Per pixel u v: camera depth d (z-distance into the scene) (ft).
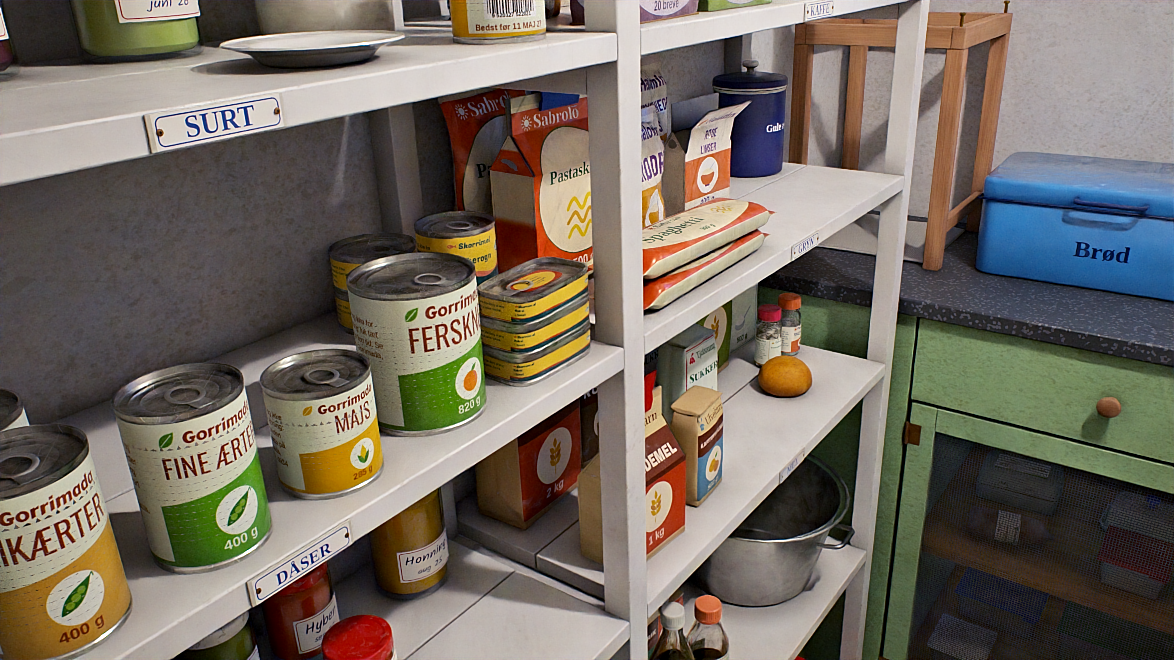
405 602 3.353
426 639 3.172
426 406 2.309
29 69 2.108
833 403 4.659
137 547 1.941
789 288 5.471
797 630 4.938
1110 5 5.429
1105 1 5.437
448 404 2.330
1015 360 4.856
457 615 3.281
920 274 5.407
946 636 5.710
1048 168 5.367
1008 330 4.786
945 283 5.256
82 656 1.643
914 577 5.672
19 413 1.775
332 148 3.060
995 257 5.310
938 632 6.226
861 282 5.318
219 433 1.780
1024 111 5.894
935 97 6.190
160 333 2.701
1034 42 5.730
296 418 2.005
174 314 2.725
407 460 2.233
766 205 4.232
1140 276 4.919
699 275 3.210
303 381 2.071
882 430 5.283
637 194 2.691
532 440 3.625
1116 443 4.691
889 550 5.714
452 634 3.189
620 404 2.898
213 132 1.570
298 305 3.080
